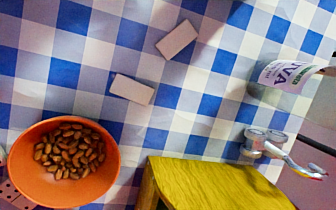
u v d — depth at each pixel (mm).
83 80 247
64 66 238
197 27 262
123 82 251
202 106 295
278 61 263
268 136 319
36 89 237
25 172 233
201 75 281
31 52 226
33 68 231
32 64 230
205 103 295
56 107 248
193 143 308
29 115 243
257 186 285
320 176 233
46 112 247
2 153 241
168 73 270
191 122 298
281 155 283
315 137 692
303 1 287
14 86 231
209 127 307
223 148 324
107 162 266
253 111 318
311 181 675
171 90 277
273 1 277
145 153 294
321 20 303
